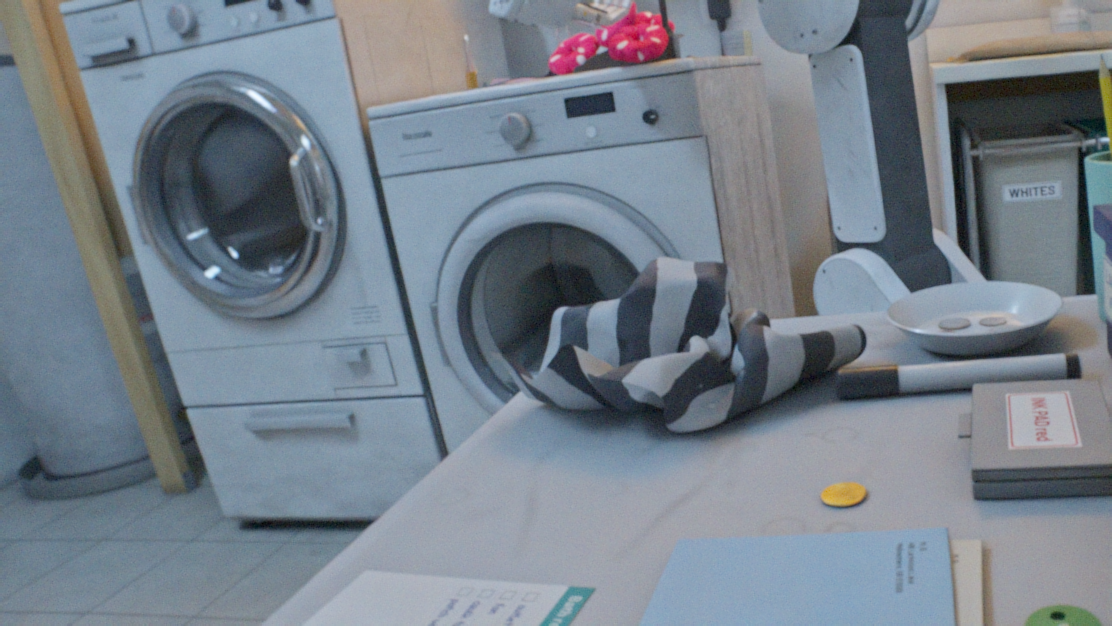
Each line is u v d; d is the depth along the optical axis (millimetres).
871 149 1137
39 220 2183
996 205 1909
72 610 1702
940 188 2311
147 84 1661
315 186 1630
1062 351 500
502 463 435
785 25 1107
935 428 419
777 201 2255
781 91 2349
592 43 1716
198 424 1901
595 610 301
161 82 1656
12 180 2135
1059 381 418
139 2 1610
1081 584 283
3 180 2125
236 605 1673
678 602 291
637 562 330
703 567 311
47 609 1715
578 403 480
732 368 488
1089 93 2249
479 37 2134
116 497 2280
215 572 1815
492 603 310
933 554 303
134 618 1651
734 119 1814
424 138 1617
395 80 1760
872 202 1160
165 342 1845
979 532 324
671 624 279
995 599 282
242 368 1838
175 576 1810
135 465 2359
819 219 2441
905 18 1166
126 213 1759
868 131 1131
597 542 348
